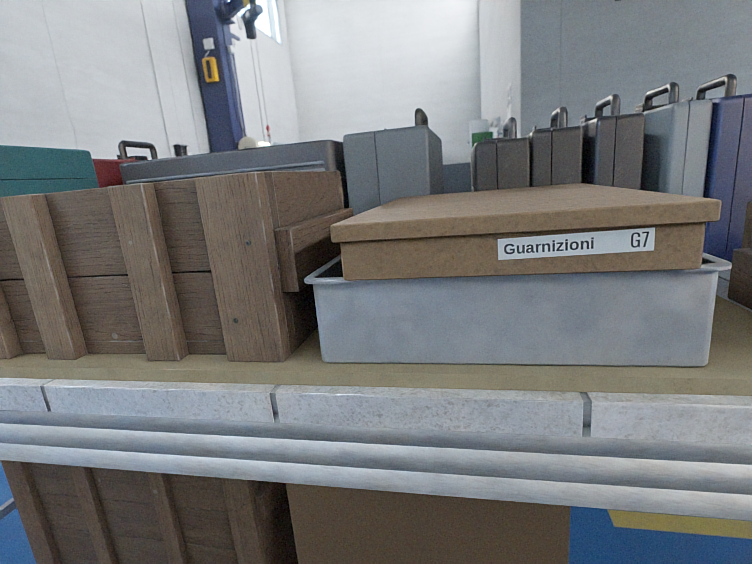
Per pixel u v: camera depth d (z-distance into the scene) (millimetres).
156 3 6036
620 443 376
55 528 1240
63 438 525
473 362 419
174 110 6341
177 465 496
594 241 349
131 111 5524
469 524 885
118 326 529
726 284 650
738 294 565
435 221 368
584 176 803
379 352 438
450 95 10072
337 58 10393
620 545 1418
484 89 8046
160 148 6027
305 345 514
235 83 7069
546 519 844
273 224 452
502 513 861
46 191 729
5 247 535
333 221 589
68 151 773
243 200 428
